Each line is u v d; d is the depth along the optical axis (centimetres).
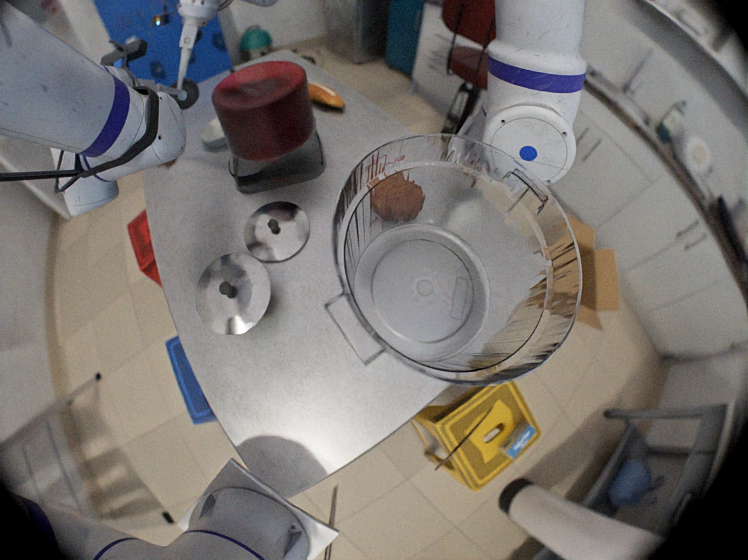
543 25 18.1
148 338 97.9
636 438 53.6
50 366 70.0
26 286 74.6
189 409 51.2
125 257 118.2
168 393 86.5
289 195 51.9
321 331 39.4
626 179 83.7
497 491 68.5
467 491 70.4
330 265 44.8
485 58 95.2
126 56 26.2
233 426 30.9
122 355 91.2
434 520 64.1
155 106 22.0
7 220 67.7
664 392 67.0
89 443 61.5
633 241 91.7
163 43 127.0
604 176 95.5
